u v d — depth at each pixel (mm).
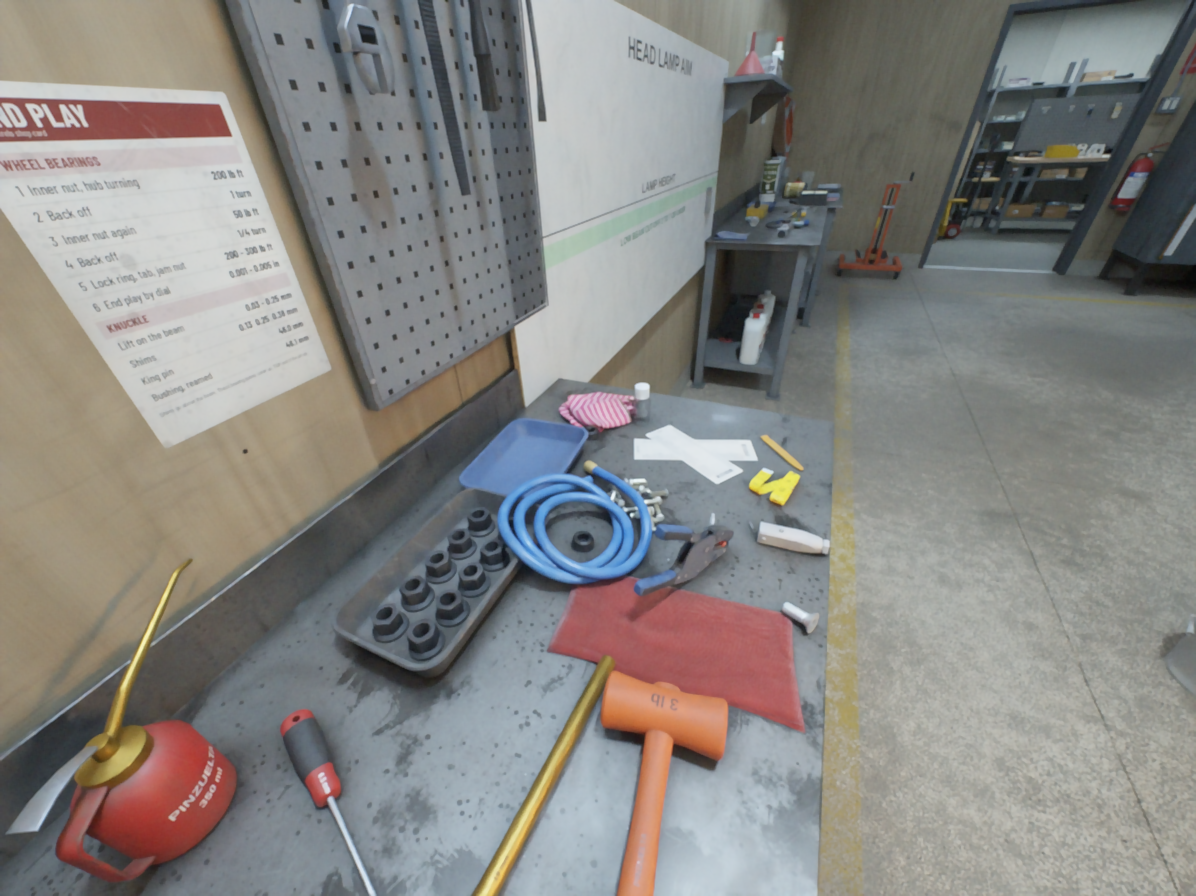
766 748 482
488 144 813
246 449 583
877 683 1386
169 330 459
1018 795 1142
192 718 535
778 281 3159
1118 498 1995
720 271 3375
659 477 869
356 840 433
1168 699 1311
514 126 867
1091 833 1076
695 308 2851
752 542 722
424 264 735
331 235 585
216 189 471
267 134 532
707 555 666
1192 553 1733
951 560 1758
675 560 636
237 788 474
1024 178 7234
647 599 640
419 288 736
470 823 440
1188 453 2230
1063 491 2048
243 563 609
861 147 4883
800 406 2773
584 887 399
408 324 731
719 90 2156
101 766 383
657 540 735
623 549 698
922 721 1293
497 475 893
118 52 412
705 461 902
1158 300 4002
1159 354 3132
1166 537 1803
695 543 631
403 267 699
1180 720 1265
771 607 623
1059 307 3970
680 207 1969
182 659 535
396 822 444
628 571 666
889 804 1139
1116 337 3397
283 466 632
